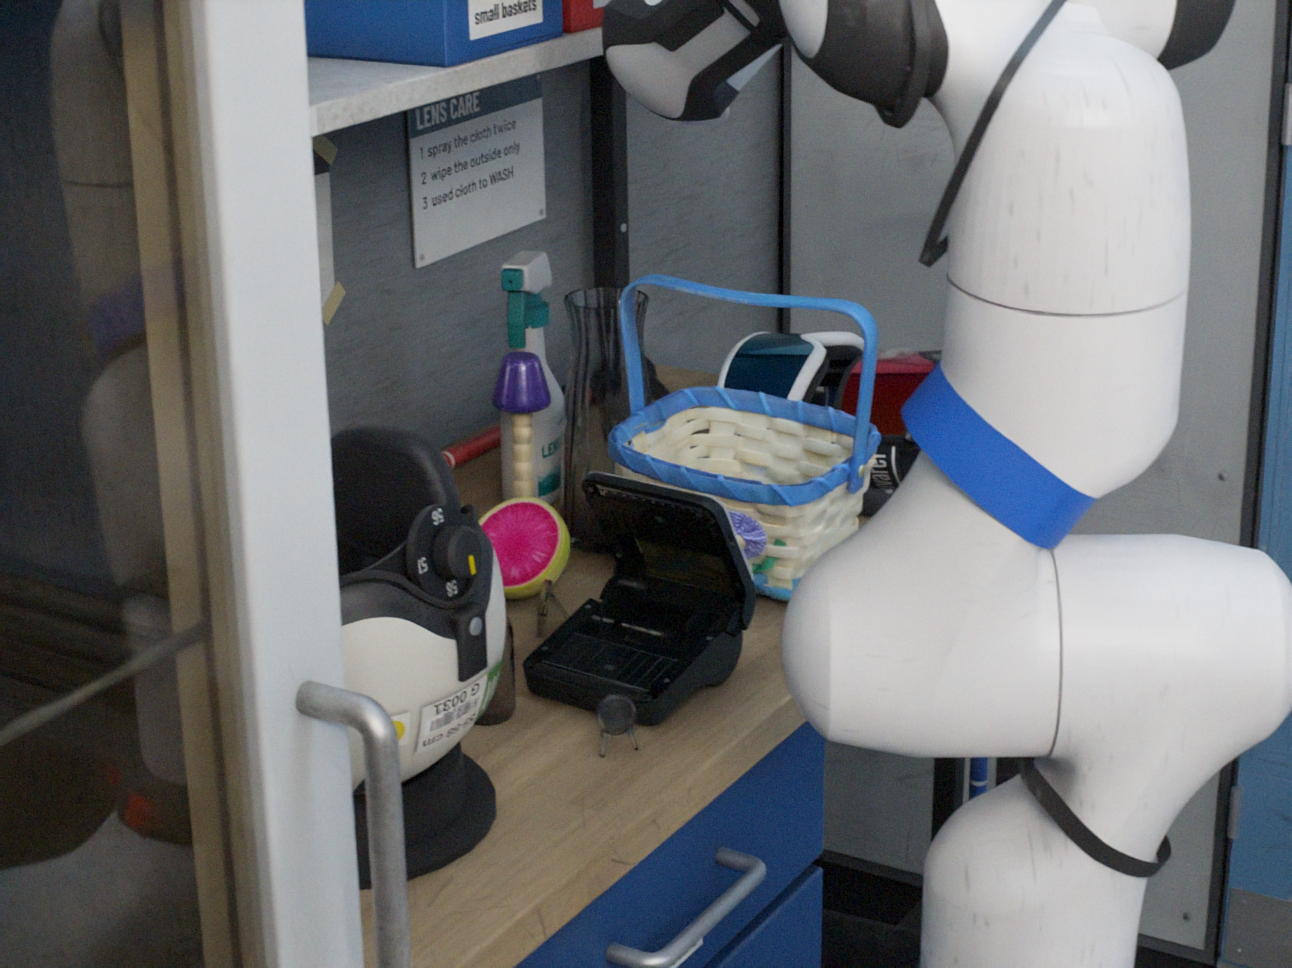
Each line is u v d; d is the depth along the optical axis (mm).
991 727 1055
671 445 1786
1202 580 1052
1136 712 1046
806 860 1642
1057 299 970
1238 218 2280
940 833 1142
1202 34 1033
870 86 1010
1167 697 1042
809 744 1614
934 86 1005
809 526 1652
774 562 1666
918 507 1047
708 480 1643
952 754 1078
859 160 2496
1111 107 947
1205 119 2270
